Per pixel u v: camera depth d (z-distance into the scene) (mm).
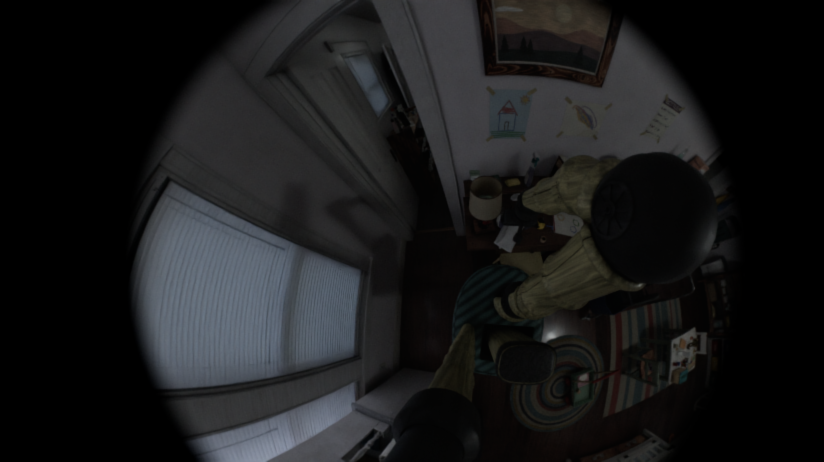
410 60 298
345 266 1043
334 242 871
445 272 1772
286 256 602
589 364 960
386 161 1281
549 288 164
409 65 318
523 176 864
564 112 401
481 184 748
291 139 484
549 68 236
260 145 334
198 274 163
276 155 431
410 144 1480
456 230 1723
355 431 481
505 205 1038
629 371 693
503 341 324
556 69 227
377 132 1087
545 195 189
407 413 61
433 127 615
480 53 262
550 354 237
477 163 846
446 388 89
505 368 257
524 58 237
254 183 360
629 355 713
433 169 2242
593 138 455
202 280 177
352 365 880
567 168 116
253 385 261
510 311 369
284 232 537
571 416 801
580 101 312
